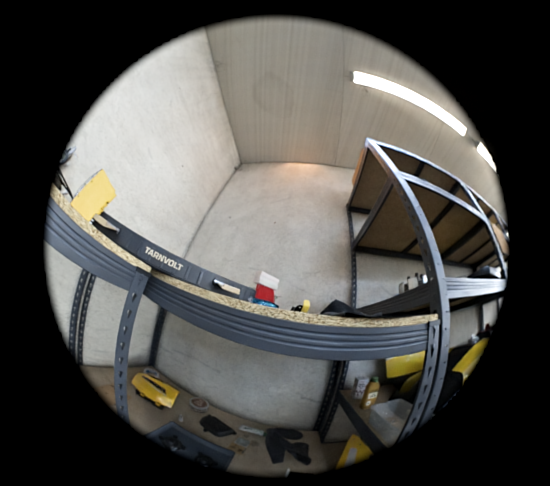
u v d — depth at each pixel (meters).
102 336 0.272
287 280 0.842
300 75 0.646
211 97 0.764
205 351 0.648
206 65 0.468
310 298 0.771
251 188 1.338
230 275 0.895
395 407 0.177
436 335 0.116
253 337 0.178
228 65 0.559
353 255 0.854
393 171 0.373
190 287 0.227
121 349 0.119
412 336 0.136
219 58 0.468
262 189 1.308
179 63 0.270
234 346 0.665
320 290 0.787
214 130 1.004
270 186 1.320
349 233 0.960
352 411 0.250
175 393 0.353
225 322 0.192
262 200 1.223
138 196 0.541
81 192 0.079
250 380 0.554
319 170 1.408
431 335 0.121
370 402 0.250
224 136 1.178
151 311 0.675
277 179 1.372
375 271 0.793
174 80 0.358
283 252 0.941
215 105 0.862
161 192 0.701
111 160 0.301
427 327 0.133
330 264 0.861
